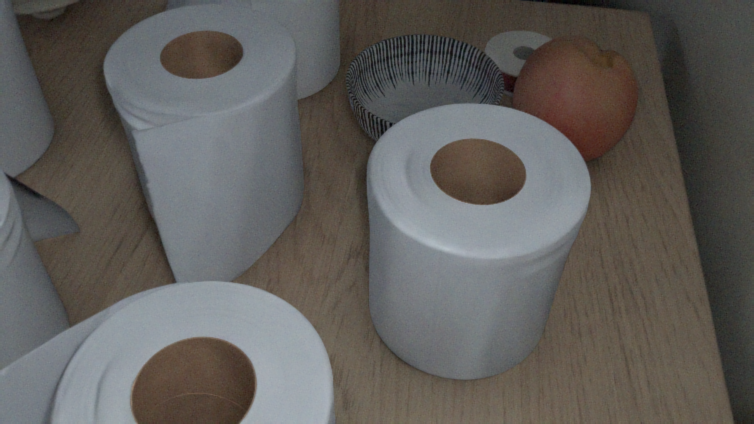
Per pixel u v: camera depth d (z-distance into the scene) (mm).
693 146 563
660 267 452
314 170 504
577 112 463
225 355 295
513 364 399
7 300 341
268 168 421
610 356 409
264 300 301
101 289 434
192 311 297
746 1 490
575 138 473
